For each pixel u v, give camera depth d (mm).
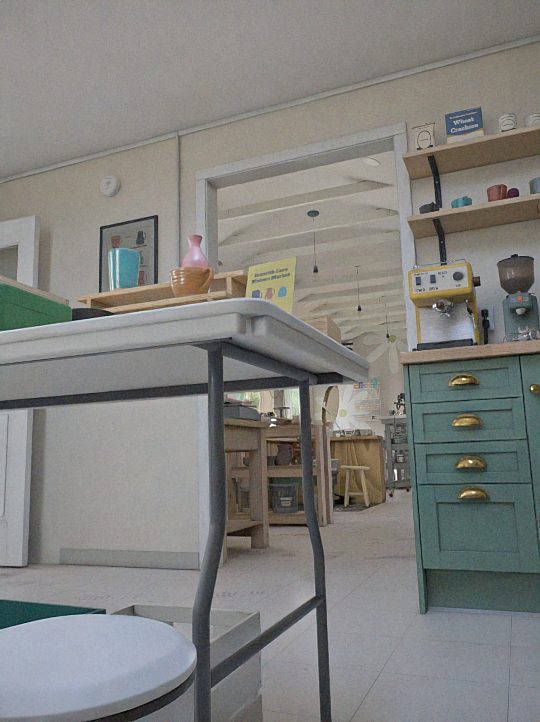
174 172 3435
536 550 1940
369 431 9671
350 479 7086
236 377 1293
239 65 2898
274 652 1690
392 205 5276
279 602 2277
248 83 3039
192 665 554
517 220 2648
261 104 3222
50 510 3418
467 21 2652
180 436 3167
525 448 1996
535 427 1994
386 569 2869
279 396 9559
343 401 10938
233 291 1302
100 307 1469
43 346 836
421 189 2864
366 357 10896
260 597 2370
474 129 2688
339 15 2591
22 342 853
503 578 2023
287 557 3310
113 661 505
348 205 5681
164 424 3215
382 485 7010
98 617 605
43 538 3408
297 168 3238
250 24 2628
